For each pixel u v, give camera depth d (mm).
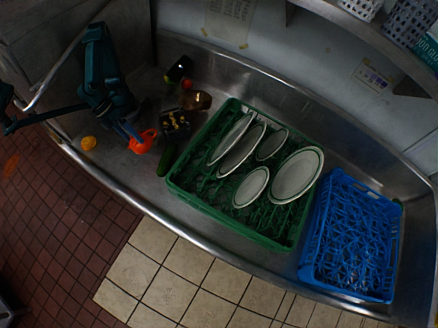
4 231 1040
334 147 879
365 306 573
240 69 795
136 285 1185
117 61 549
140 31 725
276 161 823
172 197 679
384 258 682
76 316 950
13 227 1091
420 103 500
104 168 677
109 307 1058
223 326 1149
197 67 893
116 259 1241
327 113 754
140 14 654
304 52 637
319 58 625
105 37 420
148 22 729
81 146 674
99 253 1229
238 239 650
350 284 601
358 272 627
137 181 681
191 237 590
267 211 692
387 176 812
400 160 697
